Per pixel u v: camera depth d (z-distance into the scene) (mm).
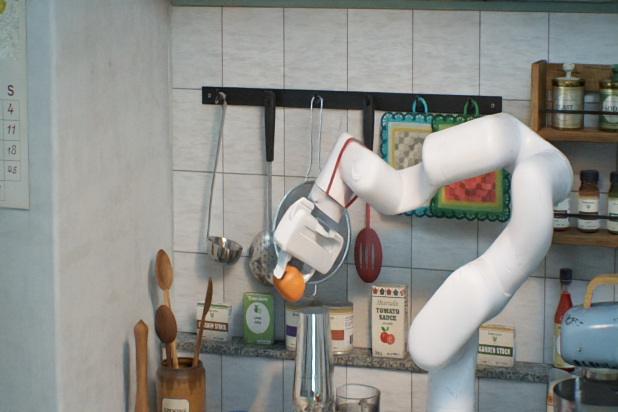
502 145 2959
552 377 3279
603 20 3264
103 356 3334
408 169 3167
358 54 3447
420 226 3441
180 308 3652
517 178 2901
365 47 3440
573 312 2998
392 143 3405
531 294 3374
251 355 3518
